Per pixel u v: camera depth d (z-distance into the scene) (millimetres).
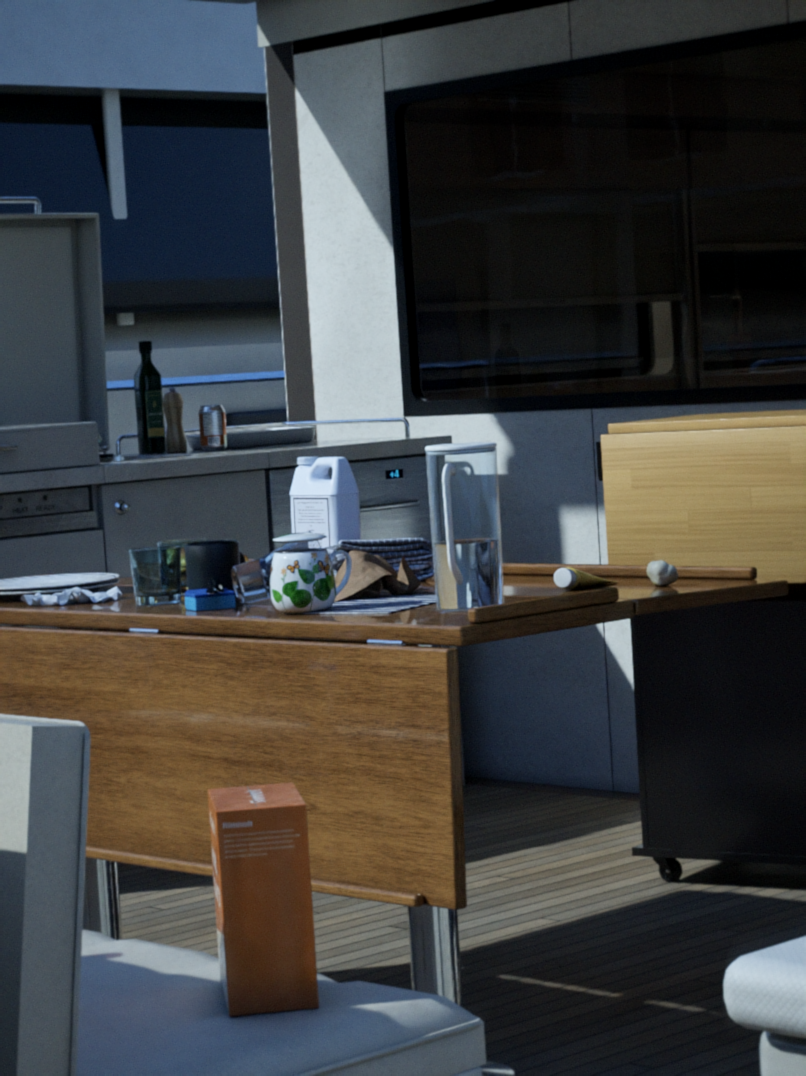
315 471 4739
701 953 4760
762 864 5542
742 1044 4122
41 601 4410
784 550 5115
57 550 5913
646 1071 4001
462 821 3648
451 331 10742
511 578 4468
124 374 9573
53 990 2227
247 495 6294
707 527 5200
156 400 6737
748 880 5385
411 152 7427
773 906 5121
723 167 8364
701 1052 4090
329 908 5363
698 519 5210
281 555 3972
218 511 6233
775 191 8624
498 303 7706
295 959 2550
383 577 4173
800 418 5109
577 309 11357
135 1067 2378
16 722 2267
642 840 5379
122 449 9524
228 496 6253
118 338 9625
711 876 5449
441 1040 2540
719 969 4629
